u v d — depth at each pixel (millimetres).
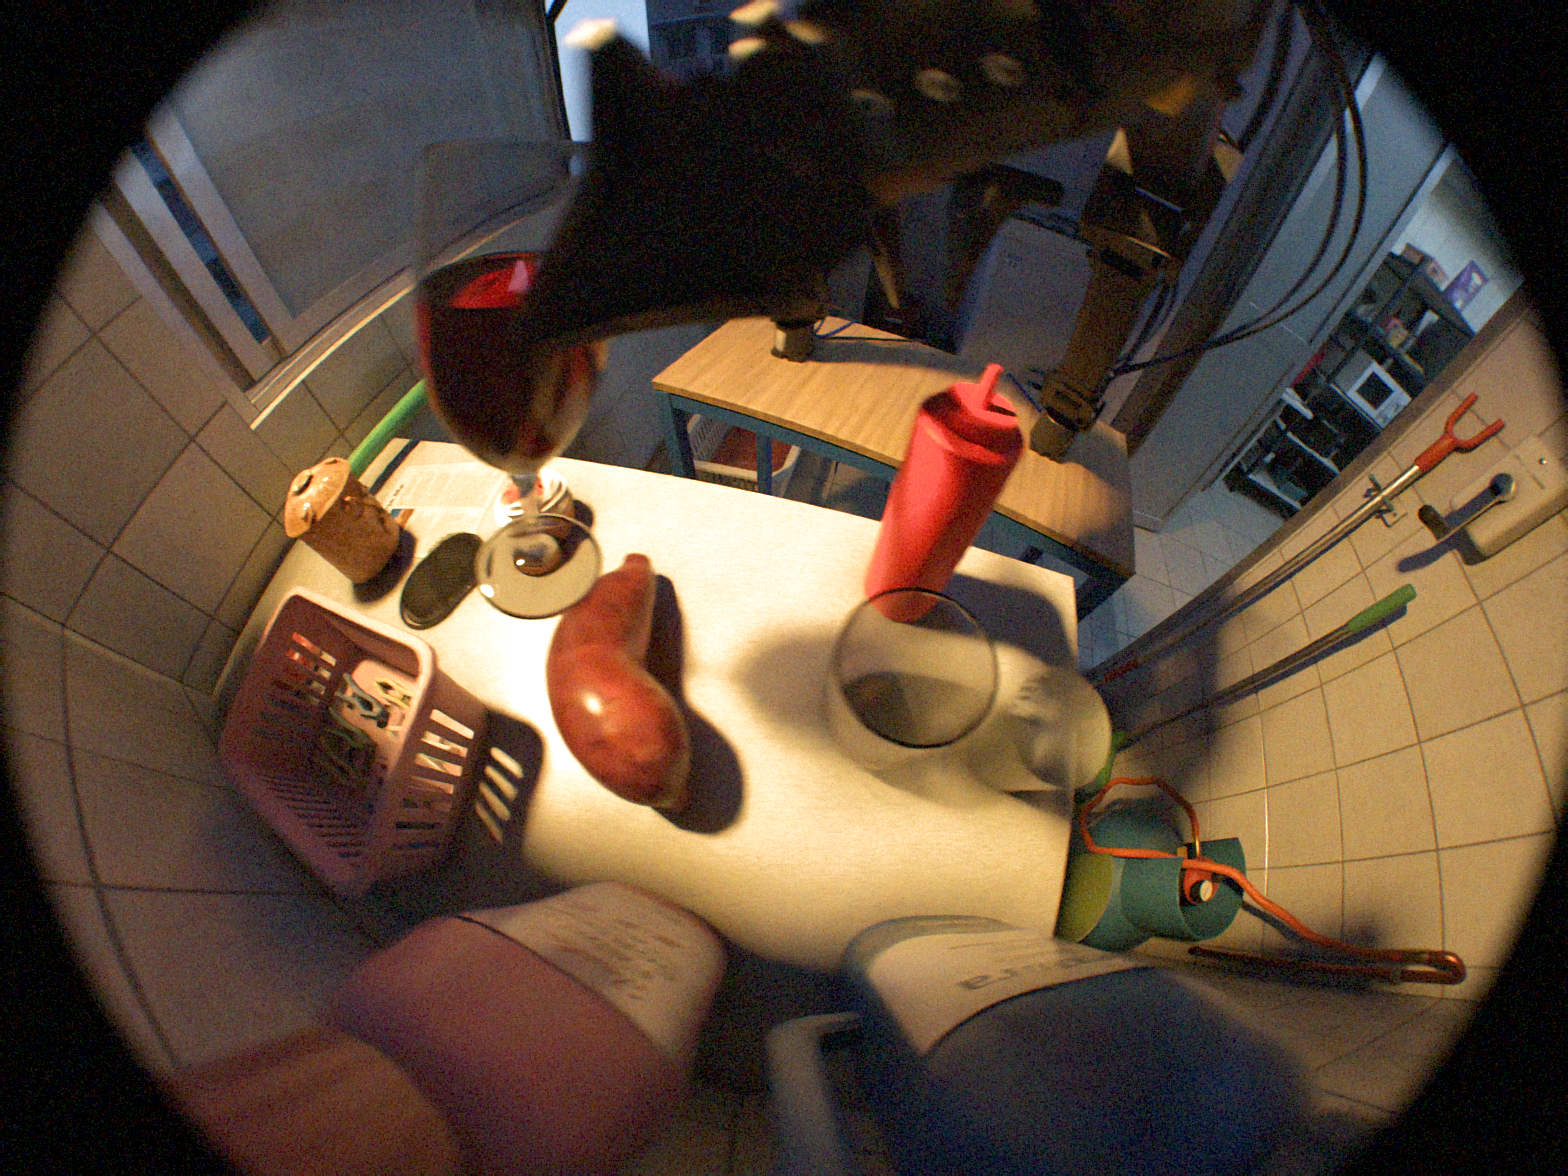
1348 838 258
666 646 297
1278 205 413
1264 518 1685
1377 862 197
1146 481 1313
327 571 318
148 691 133
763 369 592
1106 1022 60
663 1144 97
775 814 246
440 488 370
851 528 351
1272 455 1457
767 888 224
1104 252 225
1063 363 384
